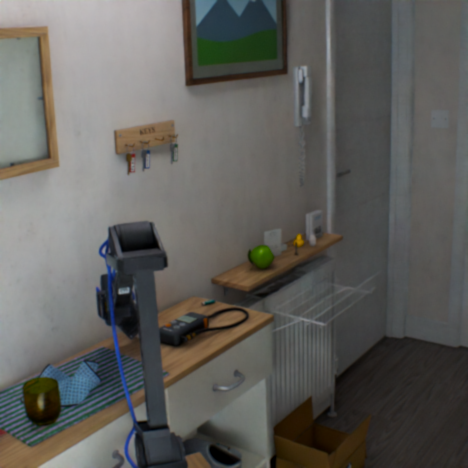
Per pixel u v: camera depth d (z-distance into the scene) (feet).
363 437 8.559
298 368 8.769
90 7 5.666
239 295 8.038
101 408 5.032
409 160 11.637
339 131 10.092
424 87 11.312
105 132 6.001
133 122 6.266
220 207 7.516
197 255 7.294
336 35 9.665
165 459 4.076
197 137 7.041
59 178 5.651
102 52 5.846
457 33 10.770
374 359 11.726
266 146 8.097
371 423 9.783
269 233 8.065
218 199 7.468
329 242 8.653
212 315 6.576
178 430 5.675
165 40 6.463
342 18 9.748
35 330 5.644
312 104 8.844
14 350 5.490
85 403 5.104
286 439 8.126
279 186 8.444
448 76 11.028
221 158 7.417
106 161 6.057
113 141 6.094
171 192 6.823
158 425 4.091
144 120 6.379
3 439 4.670
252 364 6.482
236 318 6.609
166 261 3.948
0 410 5.027
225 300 7.820
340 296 10.826
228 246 7.732
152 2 6.252
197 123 7.011
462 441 9.206
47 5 5.308
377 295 12.039
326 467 7.931
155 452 4.053
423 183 11.727
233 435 7.275
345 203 10.547
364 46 10.422
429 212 11.786
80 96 5.716
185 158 6.930
